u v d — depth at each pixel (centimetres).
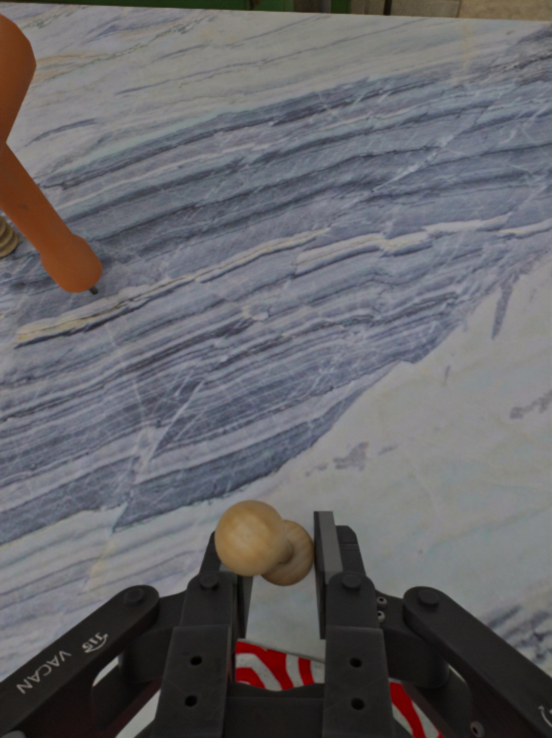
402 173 24.5
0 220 23.7
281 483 18.6
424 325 20.8
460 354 20.1
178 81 29.1
